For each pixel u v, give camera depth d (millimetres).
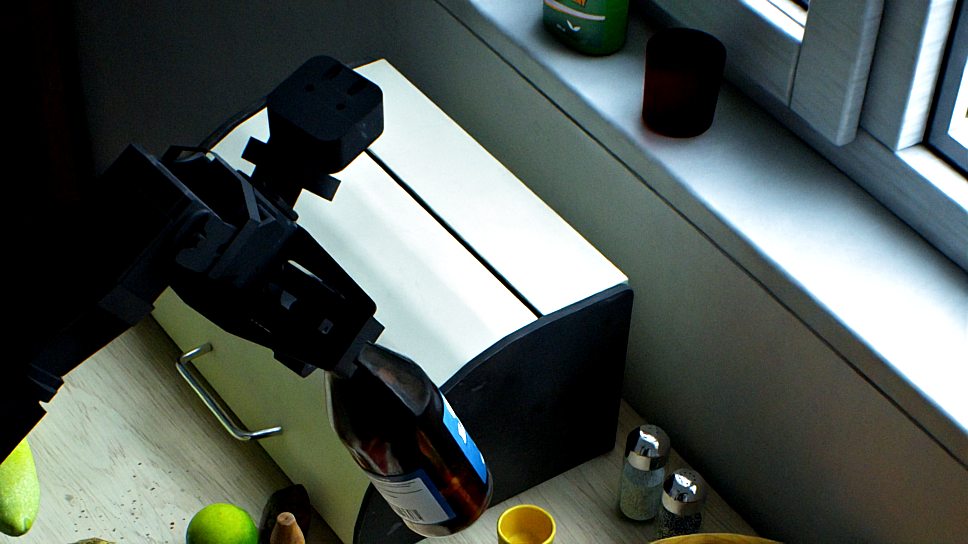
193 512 1547
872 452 1405
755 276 1443
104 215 844
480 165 1575
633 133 1519
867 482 1425
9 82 2952
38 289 847
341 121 922
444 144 1592
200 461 1587
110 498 1554
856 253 1428
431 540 1537
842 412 1417
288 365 991
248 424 1596
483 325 1451
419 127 1607
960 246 1409
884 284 1404
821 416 1442
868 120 1440
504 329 1446
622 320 1498
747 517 1594
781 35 1453
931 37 1359
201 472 1578
